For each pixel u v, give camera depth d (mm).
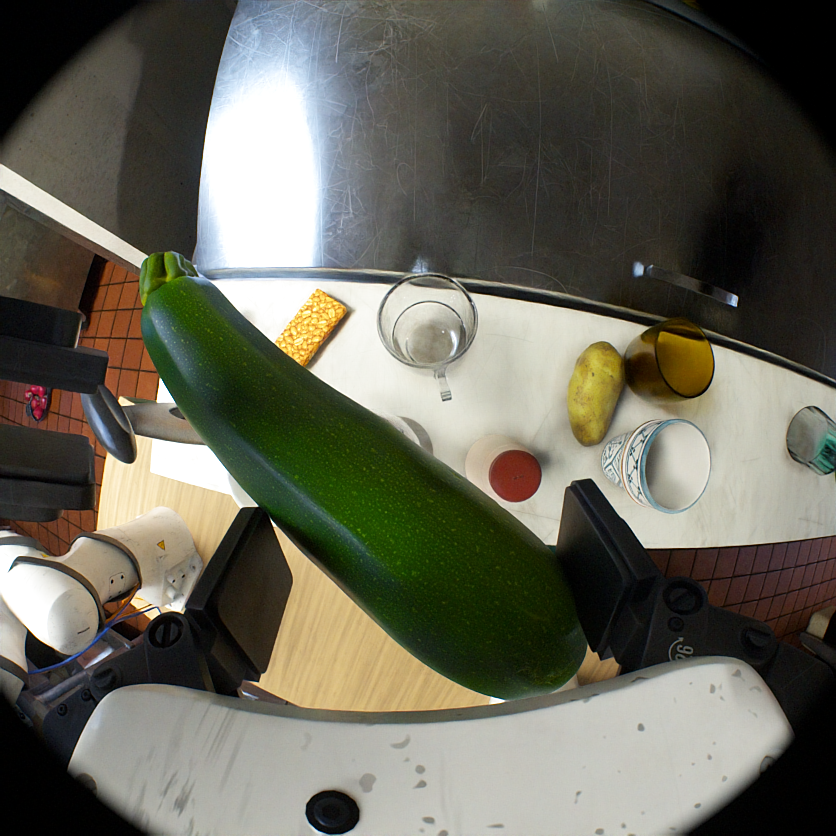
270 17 232
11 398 1502
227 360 92
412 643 82
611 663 519
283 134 309
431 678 542
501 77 261
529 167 302
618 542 68
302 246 362
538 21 218
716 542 338
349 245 358
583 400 318
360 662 552
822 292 271
